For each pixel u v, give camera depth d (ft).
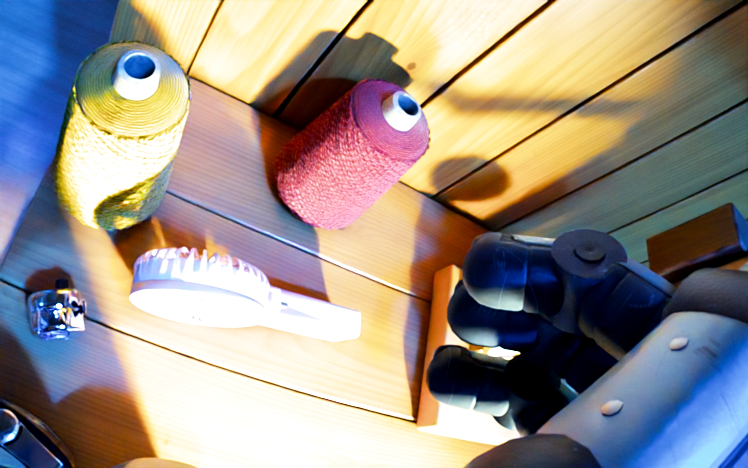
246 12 1.397
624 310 0.244
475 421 1.675
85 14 3.918
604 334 0.254
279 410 1.427
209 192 1.550
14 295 1.098
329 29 1.426
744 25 1.095
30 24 3.559
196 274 1.083
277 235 1.638
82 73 0.925
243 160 1.663
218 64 1.603
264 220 1.630
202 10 1.400
